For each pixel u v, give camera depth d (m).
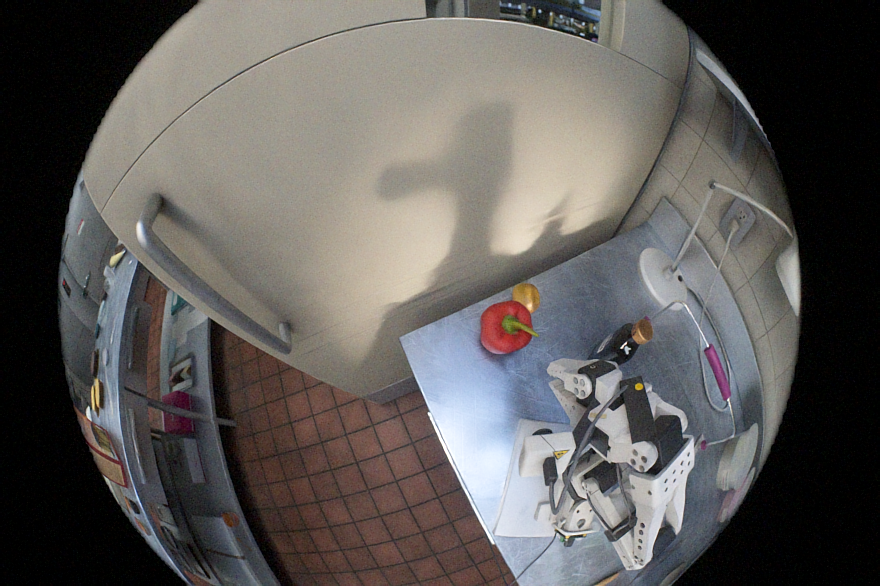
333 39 0.112
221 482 0.791
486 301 0.448
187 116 0.095
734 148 0.156
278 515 0.901
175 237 0.165
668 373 0.346
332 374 0.622
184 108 0.087
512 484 0.292
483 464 0.324
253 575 0.494
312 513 0.930
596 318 0.416
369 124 0.190
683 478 0.083
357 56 0.132
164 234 0.153
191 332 1.215
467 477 0.317
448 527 0.901
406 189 0.270
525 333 0.353
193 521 0.580
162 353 1.145
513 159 0.289
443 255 0.405
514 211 0.383
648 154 0.375
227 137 0.133
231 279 0.249
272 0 0.056
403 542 0.865
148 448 0.404
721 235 0.304
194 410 0.973
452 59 0.159
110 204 0.078
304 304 0.354
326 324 0.423
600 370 0.182
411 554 0.828
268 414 1.190
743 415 0.225
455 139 0.237
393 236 0.324
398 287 0.426
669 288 0.409
